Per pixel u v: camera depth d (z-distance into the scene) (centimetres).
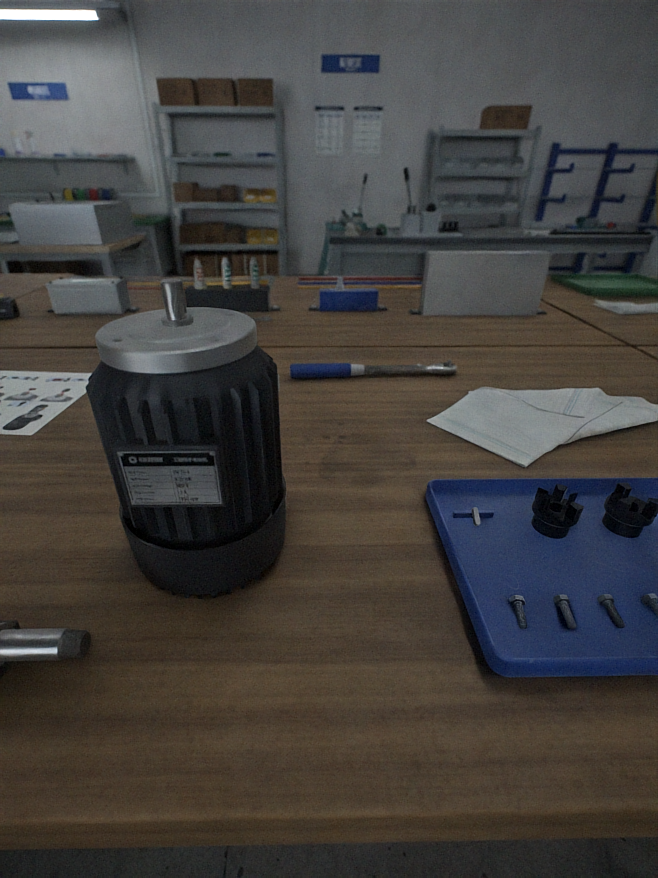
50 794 23.5
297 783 24.0
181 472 27.4
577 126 455.0
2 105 438.3
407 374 75.0
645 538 40.0
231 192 445.9
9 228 425.8
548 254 101.4
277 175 432.9
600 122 453.6
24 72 425.4
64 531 41.2
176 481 27.8
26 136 451.9
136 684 28.7
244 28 411.4
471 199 470.0
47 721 26.7
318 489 46.9
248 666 29.8
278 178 434.2
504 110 415.2
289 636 31.8
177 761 24.9
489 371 76.2
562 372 75.9
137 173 470.4
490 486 45.3
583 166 473.7
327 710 27.3
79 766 24.7
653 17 412.0
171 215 449.7
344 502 45.0
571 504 38.4
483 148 463.7
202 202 446.1
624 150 464.3
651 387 70.4
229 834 23.7
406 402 65.4
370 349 86.1
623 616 32.8
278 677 29.1
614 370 76.7
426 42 418.7
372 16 408.5
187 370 25.7
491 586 35.2
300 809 23.0
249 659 30.2
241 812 22.9
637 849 85.0
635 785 24.0
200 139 455.6
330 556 38.5
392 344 88.7
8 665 29.3
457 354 83.7
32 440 55.6
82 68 424.5
